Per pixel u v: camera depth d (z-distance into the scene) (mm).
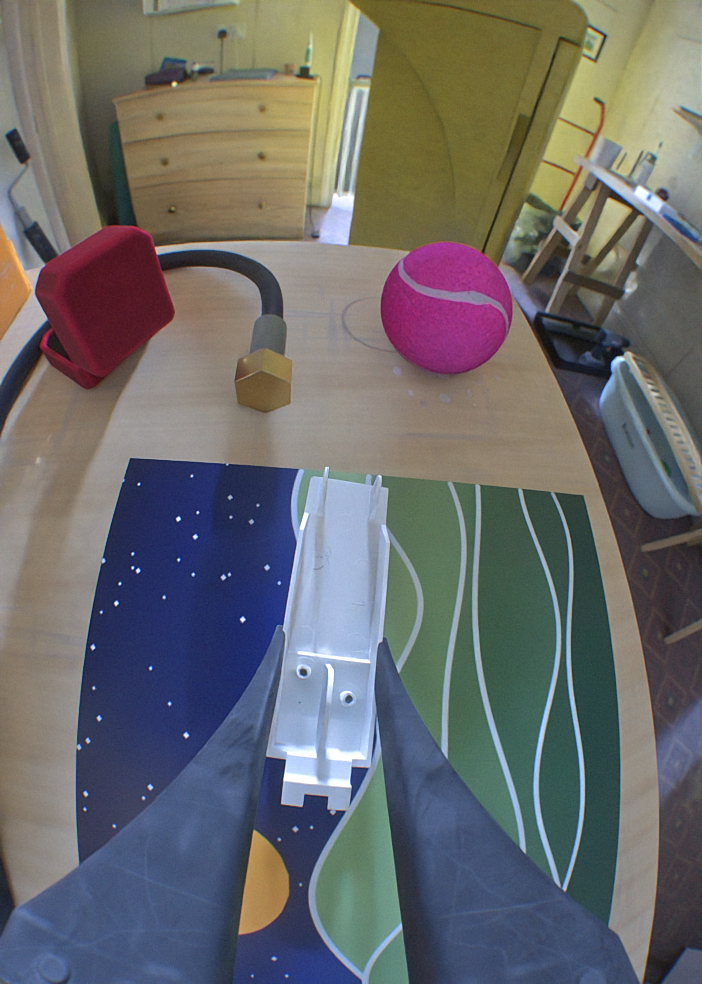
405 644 132
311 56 1078
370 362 196
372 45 2822
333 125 1449
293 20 876
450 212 1041
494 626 139
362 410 180
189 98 925
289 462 162
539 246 1597
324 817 102
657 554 1167
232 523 142
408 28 539
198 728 109
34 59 394
